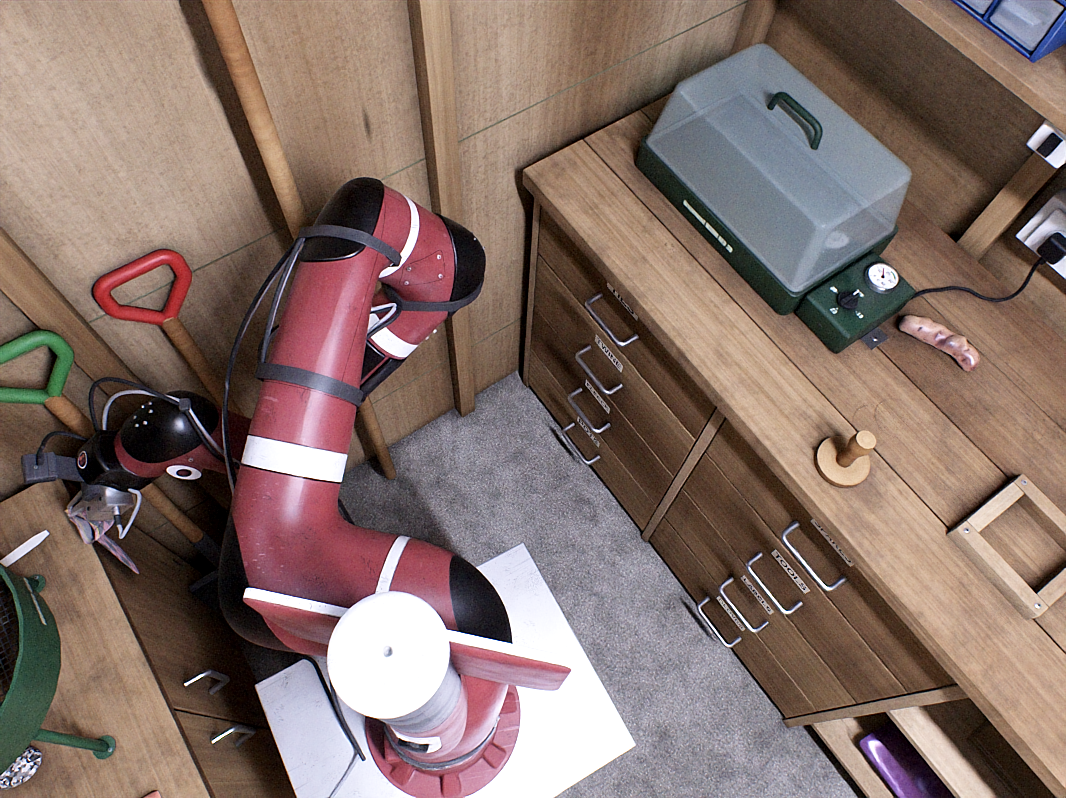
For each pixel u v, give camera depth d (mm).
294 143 1122
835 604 1342
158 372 1332
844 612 1330
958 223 1420
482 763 1039
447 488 2097
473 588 795
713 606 1860
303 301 833
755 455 1310
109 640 1191
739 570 1617
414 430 2159
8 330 1077
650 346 1431
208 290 1250
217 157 1061
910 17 1294
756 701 1887
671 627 1957
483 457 2139
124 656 1182
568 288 1622
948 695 1188
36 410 1228
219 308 1298
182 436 1012
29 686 927
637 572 2015
